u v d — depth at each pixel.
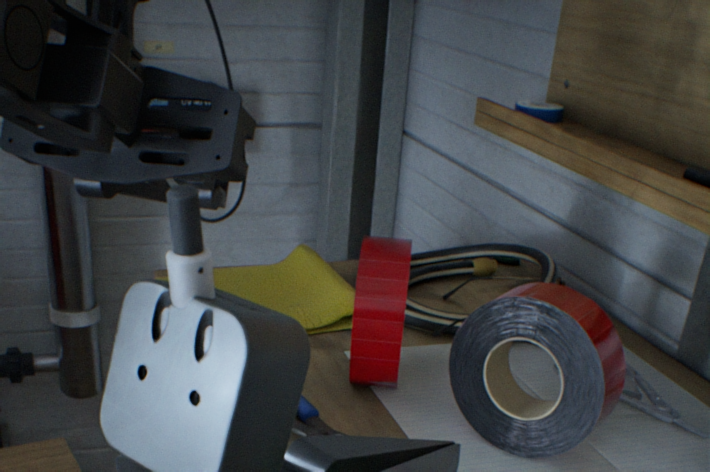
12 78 0.403
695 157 0.832
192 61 1.458
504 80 1.208
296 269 1.055
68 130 0.436
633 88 0.907
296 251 1.078
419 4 1.441
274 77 1.506
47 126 0.436
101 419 0.243
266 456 0.231
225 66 1.399
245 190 1.589
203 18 1.429
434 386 0.835
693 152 0.834
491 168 1.268
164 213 1.568
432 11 1.397
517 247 1.068
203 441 0.221
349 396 0.809
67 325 1.512
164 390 0.228
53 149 0.535
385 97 1.516
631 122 0.915
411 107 1.512
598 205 1.034
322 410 0.783
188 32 1.433
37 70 0.417
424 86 1.453
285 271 1.060
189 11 1.419
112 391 0.240
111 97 0.440
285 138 1.562
